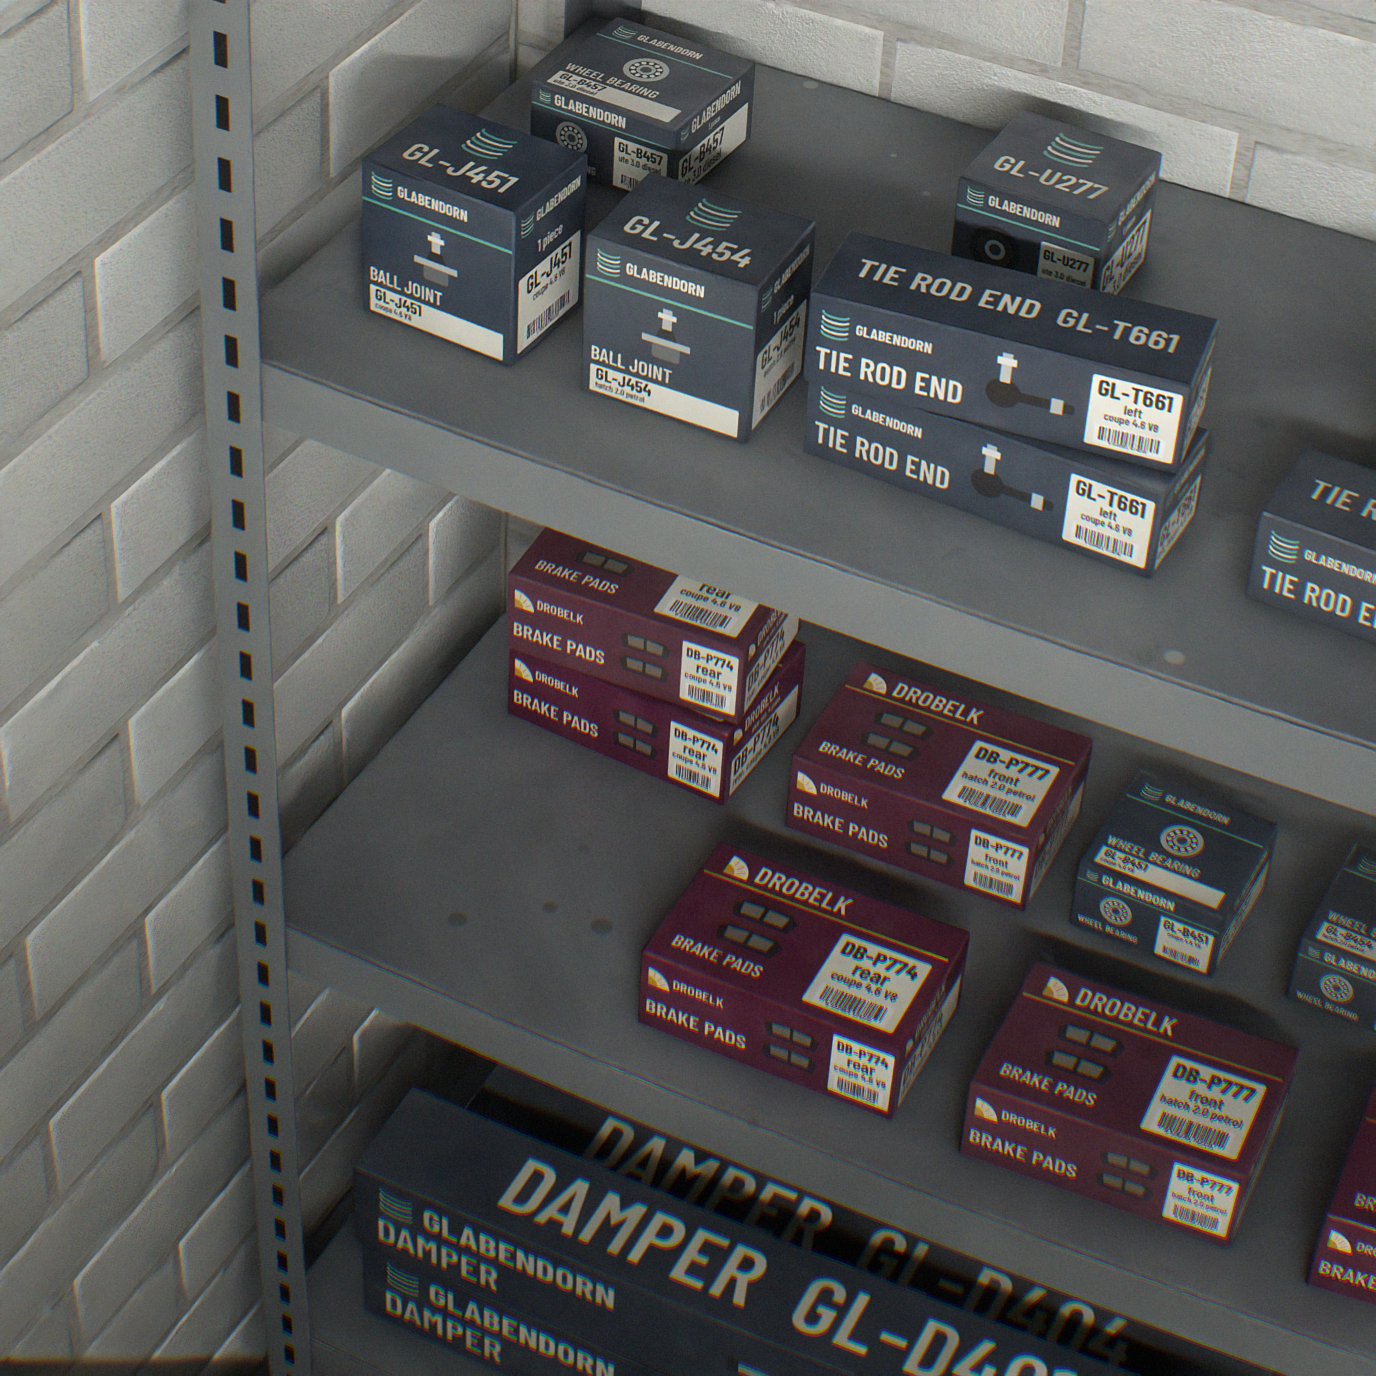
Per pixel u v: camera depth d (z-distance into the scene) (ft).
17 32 4.959
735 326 5.100
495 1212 6.440
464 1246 6.488
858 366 5.016
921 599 4.868
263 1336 7.295
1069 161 5.620
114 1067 6.192
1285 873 6.305
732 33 6.428
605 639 6.395
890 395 5.019
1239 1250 5.386
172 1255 6.705
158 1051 6.366
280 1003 6.150
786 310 5.214
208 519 5.989
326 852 6.225
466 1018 5.892
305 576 6.450
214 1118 6.730
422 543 6.960
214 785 6.297
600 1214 6.453
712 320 5.117
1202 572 4.947
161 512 5.806
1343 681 4.713
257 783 5.856
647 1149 6.969
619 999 5.905
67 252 5.271
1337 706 4.659
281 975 6.104
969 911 6.173
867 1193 5.572
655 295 5.150
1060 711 6.748
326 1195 7.432
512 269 5.266
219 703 6.230
